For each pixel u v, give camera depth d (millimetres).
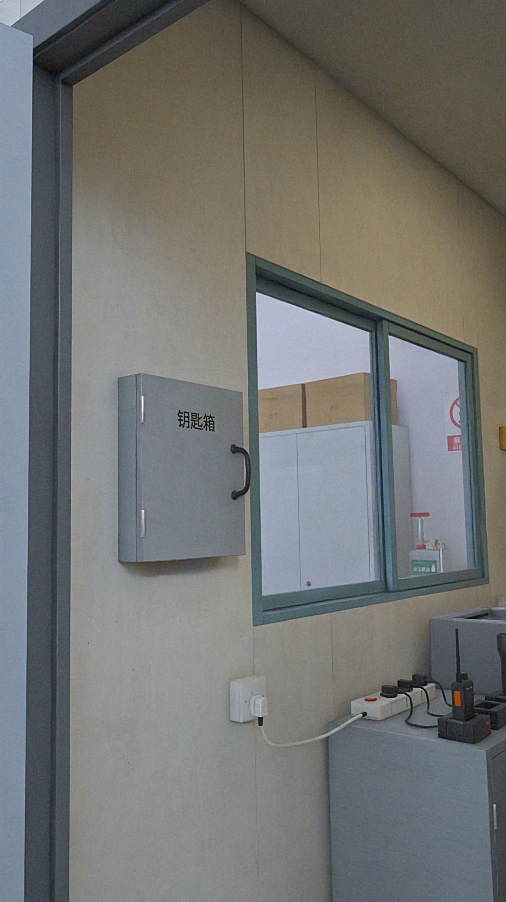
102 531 1418
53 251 1235
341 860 1861
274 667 1785
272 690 1772
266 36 1965
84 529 1386
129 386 1452
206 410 1565
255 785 1699
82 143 1455
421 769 1742
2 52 1126
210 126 1759
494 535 2884
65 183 1246
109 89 1521
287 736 1802
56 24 1165
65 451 1204
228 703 1651
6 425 1079
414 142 2603
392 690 2000
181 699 1542
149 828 1450
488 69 2191
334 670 1977
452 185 2836
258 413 1818
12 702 1049
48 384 1206
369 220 2316
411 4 1910
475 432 2846
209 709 1603
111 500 1441
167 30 1670
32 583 1155
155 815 1464
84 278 1433
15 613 1063
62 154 1246
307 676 1883
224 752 1629
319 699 1915
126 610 1448
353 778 1854
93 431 1421
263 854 1701
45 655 1163
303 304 2074
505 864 1681
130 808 1418
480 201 3044
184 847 1517
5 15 1287
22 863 1038
